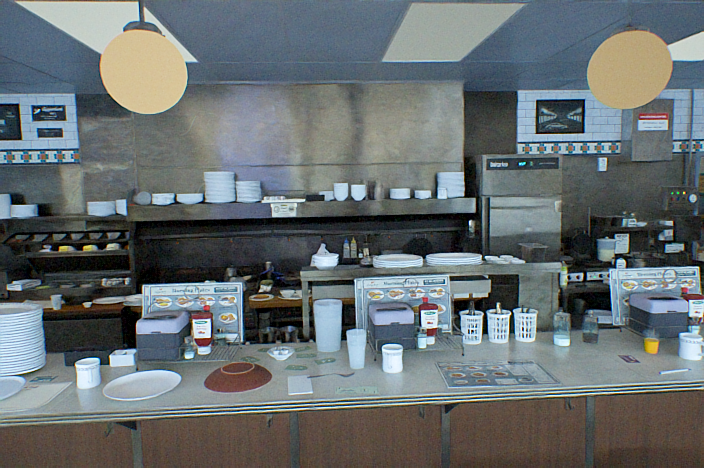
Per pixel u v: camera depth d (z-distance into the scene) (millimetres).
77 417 1724
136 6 2497
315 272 2435
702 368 1999
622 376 1935
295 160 4499
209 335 2171
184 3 2467
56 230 4831
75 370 2118
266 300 4257
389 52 3481
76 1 2399
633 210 5243
